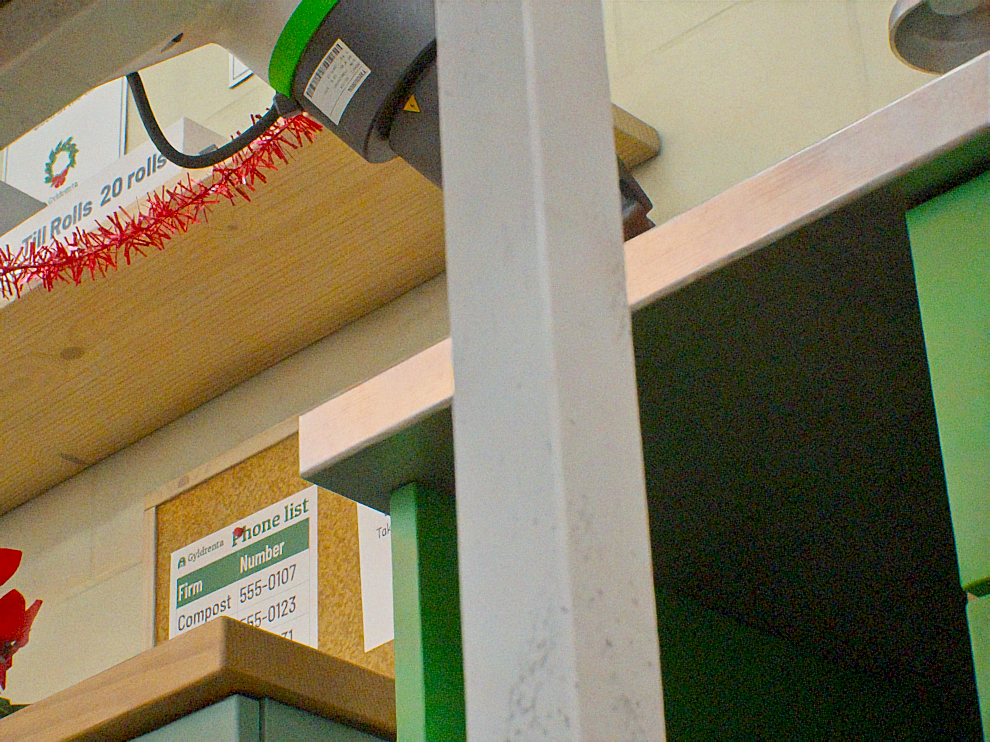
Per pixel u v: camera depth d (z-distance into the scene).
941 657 1.429
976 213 1.004
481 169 0.619
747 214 1.064
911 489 1.249
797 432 1.194
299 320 2.256
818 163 1.046
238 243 2.146
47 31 0.793
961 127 0.998
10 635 1.941
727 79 2.038
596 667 0.546
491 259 0.604
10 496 2.516
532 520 0.563
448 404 1.158
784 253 1.061
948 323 0.994
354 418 1.198
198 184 1.990
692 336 1.115
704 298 1.088
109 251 2.047
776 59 2.006
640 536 0.577
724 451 1.207
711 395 1.160
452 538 1.220
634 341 1.116
